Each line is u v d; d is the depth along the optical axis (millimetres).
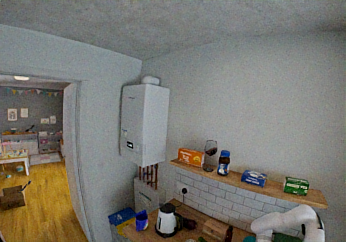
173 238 820
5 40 555
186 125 1236
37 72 789
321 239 291
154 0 604
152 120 1202
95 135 1274
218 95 1050
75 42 1000
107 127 1375
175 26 865
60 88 4257
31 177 2261
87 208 1195
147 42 1131
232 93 982
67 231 1355
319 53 608
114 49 1269
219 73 1039
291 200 583
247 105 917
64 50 940
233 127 981
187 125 1230
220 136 1044
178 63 1285
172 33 965
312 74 648
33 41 724
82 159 1160
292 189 619
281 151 776
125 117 1309
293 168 723
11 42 594
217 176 881
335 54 547
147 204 1430
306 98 680
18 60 665
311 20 528
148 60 1560
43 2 470
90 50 1127
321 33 583
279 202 753
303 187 585
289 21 602
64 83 3390
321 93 622
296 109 720
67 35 884
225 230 816
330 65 575
